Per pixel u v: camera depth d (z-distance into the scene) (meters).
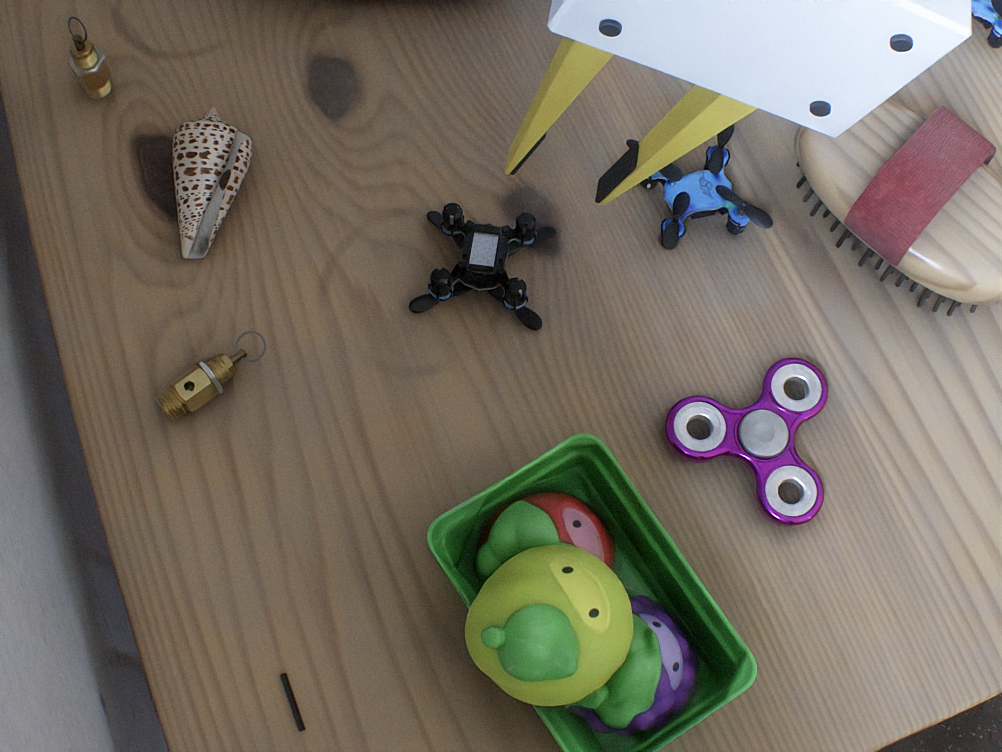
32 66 0.575
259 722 0.464
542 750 0.463
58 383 0.611
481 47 0.583
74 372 0.516
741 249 0.546
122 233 0.541
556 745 0.464
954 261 0.503
